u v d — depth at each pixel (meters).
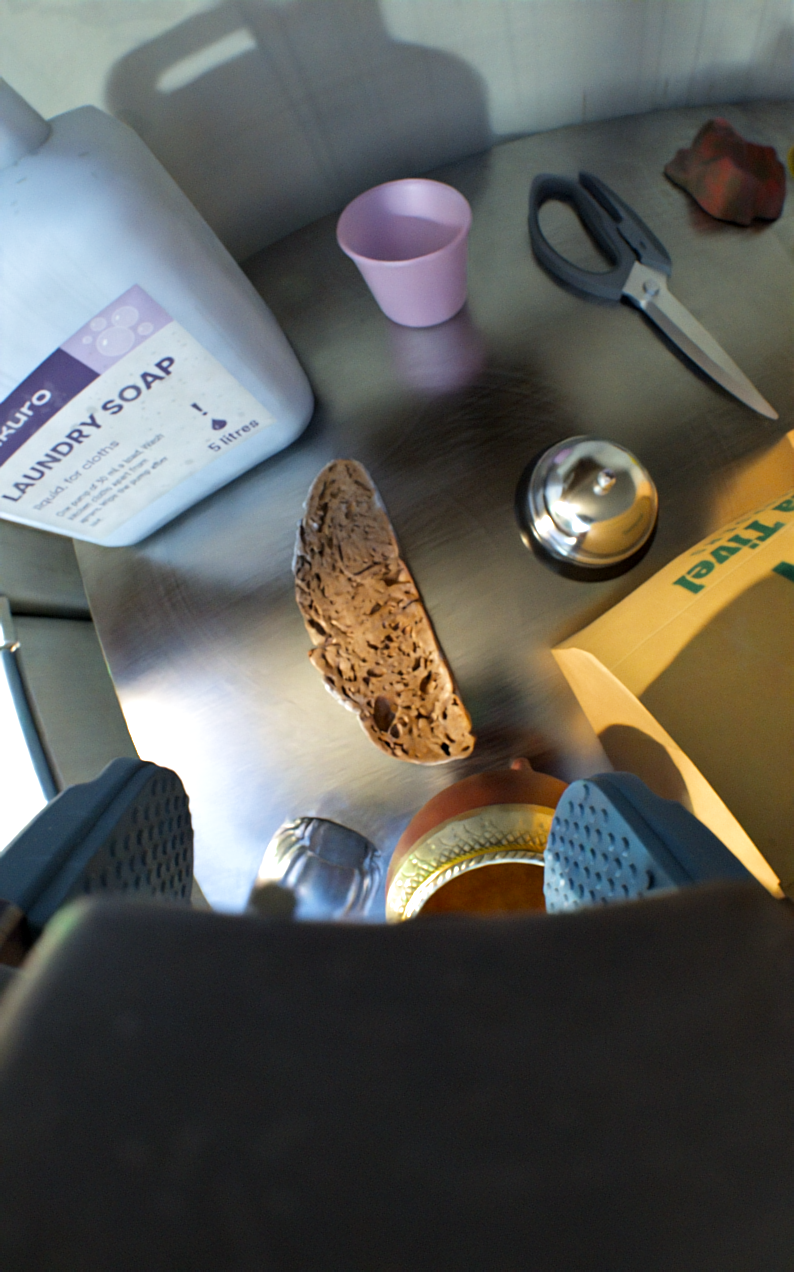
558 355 0.275
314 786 0.289
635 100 0.269
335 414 0.304
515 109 0.275
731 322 0.248
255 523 0.311
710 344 0.244
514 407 0.279
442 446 0.287
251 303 0.212
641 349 0.263
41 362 0.150
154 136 0.212
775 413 0.233
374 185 0.328
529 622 0.269
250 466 0.305
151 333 0.167
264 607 0.305
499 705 0.269
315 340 0.313
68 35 0.113
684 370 0.255
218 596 0.313
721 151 0.217
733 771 0.087
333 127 0.259
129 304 0.148
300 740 0.293
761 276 0.242
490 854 0.146
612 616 0.174
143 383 0.191
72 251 0.117
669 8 0.156
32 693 0.399
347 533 0.283
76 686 0.461
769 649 0.102
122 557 0.334
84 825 0.057
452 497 0.284
